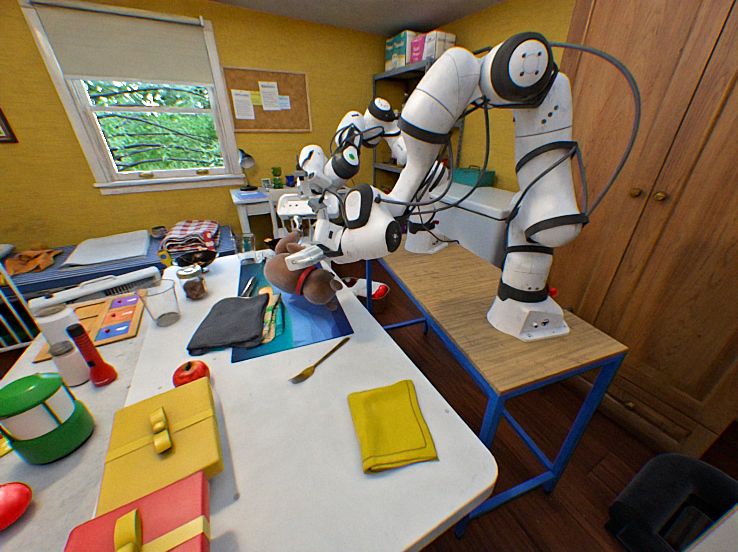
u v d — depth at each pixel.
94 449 0.554
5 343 1.679
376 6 2.077
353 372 0.678
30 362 0.756
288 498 0.448
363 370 0.684
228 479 0.472
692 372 1.043
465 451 0.514
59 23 1.770
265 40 2.300
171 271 1.144
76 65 1.866
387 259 1.259
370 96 2.864
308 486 0.463
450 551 0.944
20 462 0.532
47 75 1.850
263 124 2.514
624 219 1.125
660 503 0.935
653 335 1.123
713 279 0.947
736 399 0.958
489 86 0.551
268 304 0.869
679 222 0.991
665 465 1.025
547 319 0.793
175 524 0.339
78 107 1.969
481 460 0.500
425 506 0.439
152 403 0.527
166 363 0.701
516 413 1.400
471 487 0.463
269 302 0.881
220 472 0.448
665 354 1.102
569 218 0.587
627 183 1.099
